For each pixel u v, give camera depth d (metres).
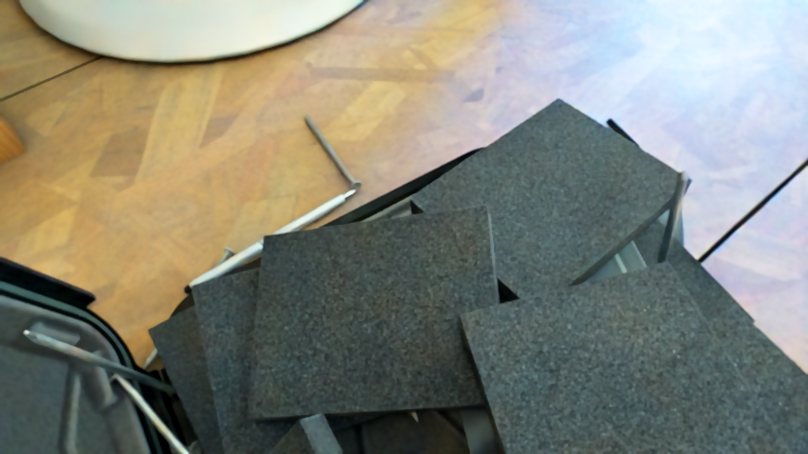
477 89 0.463
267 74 0.479
